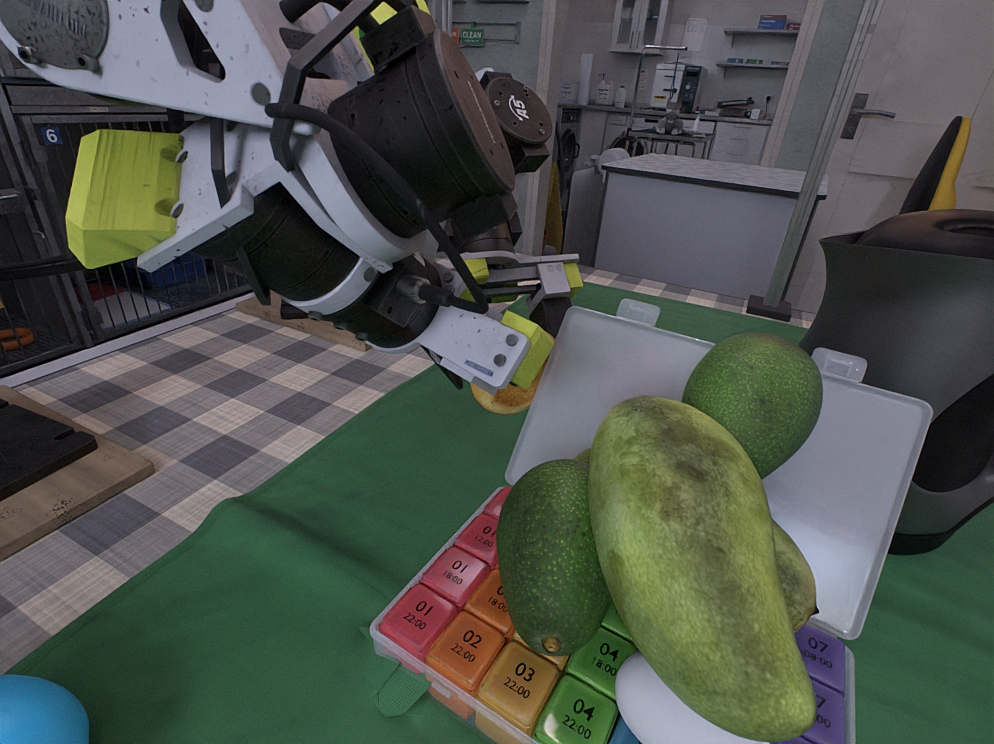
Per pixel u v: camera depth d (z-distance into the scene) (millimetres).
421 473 406
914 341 314
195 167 182
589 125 5921
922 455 325
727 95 5710
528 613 230
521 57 2419
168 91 153
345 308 224
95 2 143
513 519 253
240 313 648
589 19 6001
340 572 311
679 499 200
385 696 252
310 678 263
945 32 1686
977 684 284
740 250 1080
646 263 1190
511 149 370
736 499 200
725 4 5401
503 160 189
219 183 162
